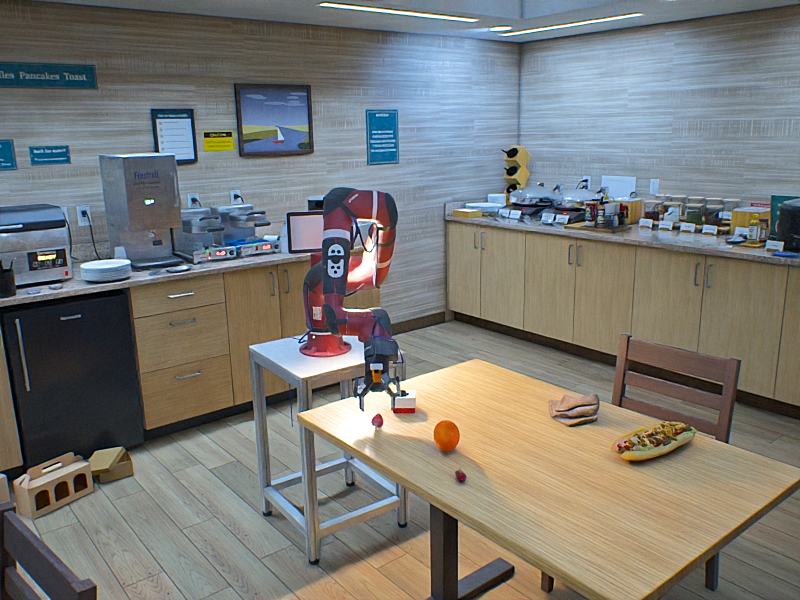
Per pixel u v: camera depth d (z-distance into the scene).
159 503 3.115
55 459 3.118
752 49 4.448
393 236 2.415
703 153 4.811
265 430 2.905
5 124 3.620
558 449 1.913
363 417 2.150
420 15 4.320
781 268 3.698
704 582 2.508
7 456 3.236
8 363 3.237
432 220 5.608
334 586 2.526
